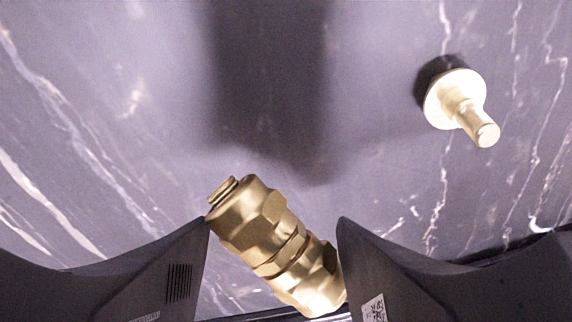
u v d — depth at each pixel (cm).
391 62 15.3
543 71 16.1
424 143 18.7
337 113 16.9
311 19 13.7
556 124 18.7
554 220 25.9
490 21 14.2
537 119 18.3
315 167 19.1
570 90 17.1
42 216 19.7
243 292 27.6
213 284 26.4
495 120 18.1
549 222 25.9
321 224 22.5
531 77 16.3
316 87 15.8
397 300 7.9
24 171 17.2
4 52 12.8
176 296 9.7
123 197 19.3
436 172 20.4
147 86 14.9
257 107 16.3
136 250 8.6
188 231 11.2
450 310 5.6
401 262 8.1
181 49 13.9
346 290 13.0
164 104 15.6
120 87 14.7
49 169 17.3
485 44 14.9
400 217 22.9
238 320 29.8
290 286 12.9
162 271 8.5
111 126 16.0
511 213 24.3
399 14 13.8
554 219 25.7
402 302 7.6
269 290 27.7
